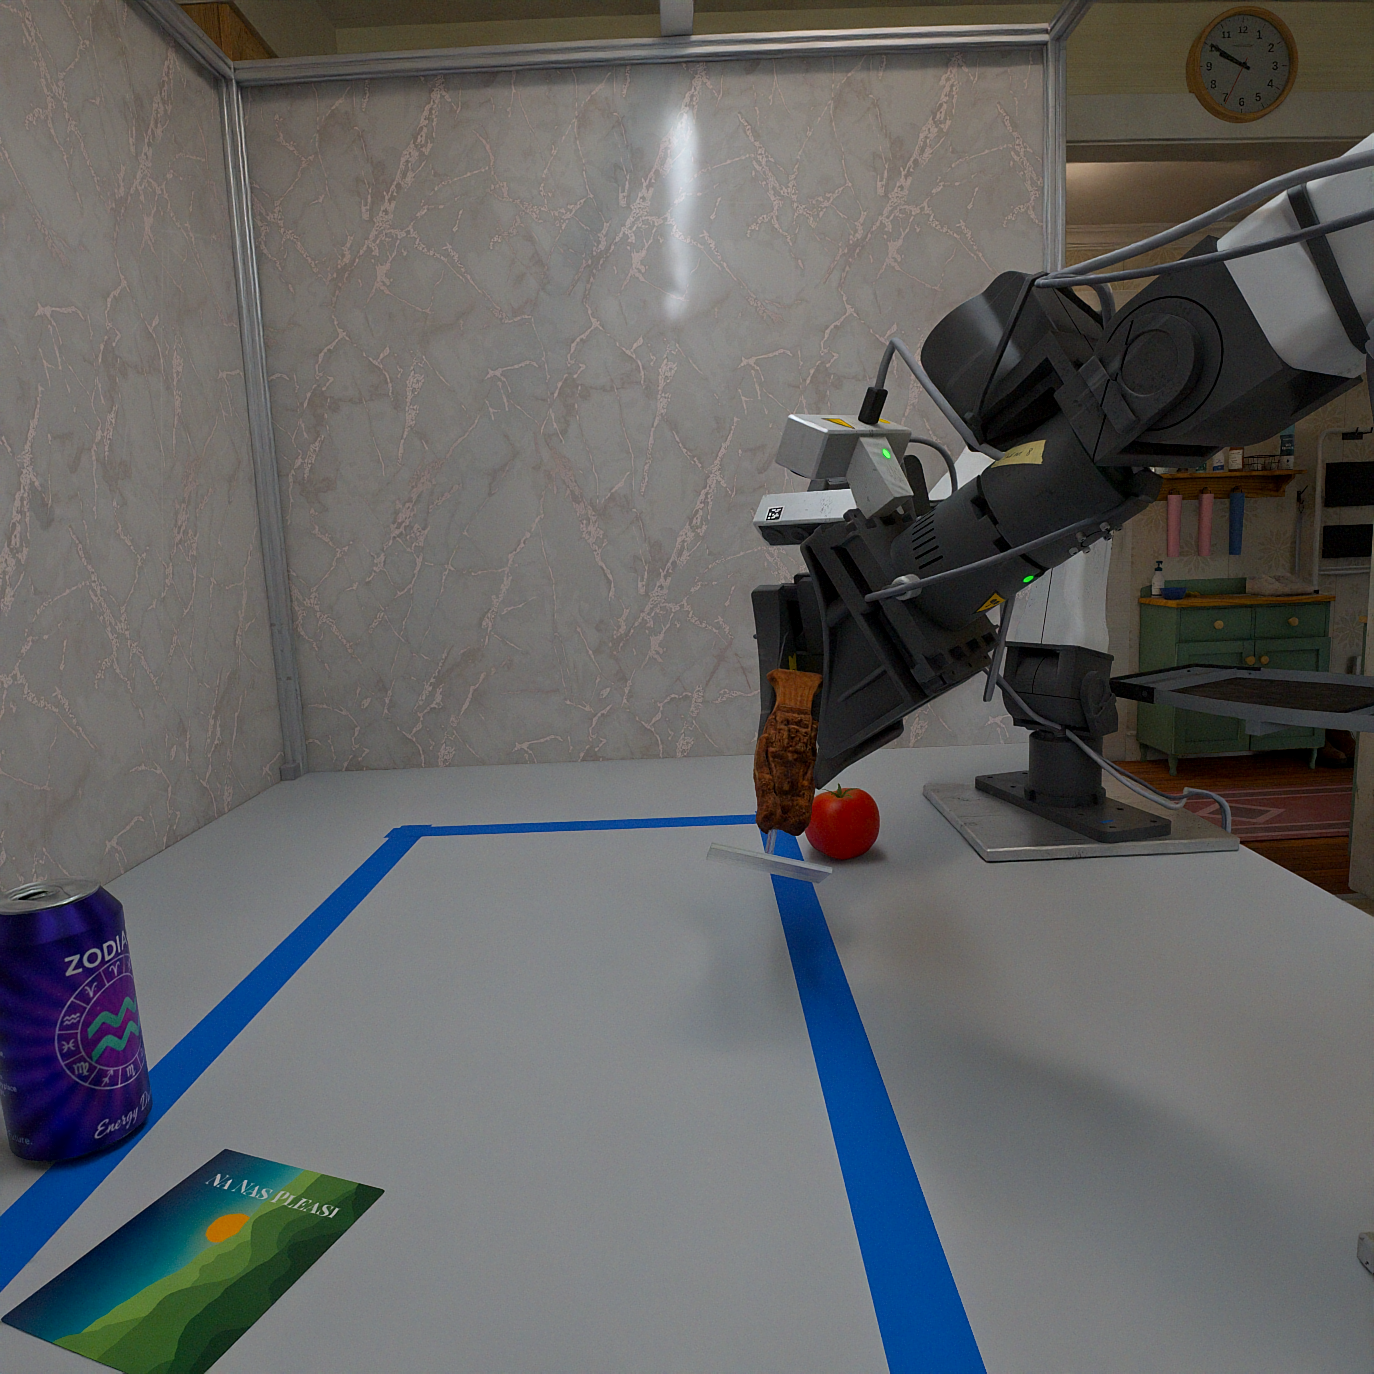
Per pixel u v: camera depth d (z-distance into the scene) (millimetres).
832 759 561
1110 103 2323
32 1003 399
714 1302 328
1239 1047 472
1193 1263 333
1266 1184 372
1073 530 389
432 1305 331
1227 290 324
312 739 1175
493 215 1080
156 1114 453
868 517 477
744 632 1155
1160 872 717
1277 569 4356
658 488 1128
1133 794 887
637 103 1061
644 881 749
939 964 581
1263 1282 323
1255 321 318
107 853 797
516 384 1109
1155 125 2333
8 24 703
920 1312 319
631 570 1143
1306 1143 395
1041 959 581
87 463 791
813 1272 339
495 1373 302
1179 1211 360
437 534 1136
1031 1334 307
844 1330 313
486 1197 387
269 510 1112
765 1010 534
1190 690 2193
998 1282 330
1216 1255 336
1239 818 3505
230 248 1062
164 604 902
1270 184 305
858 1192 380
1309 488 4300
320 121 1063
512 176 1073
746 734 1174
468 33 2289
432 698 1167
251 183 1074
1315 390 352
